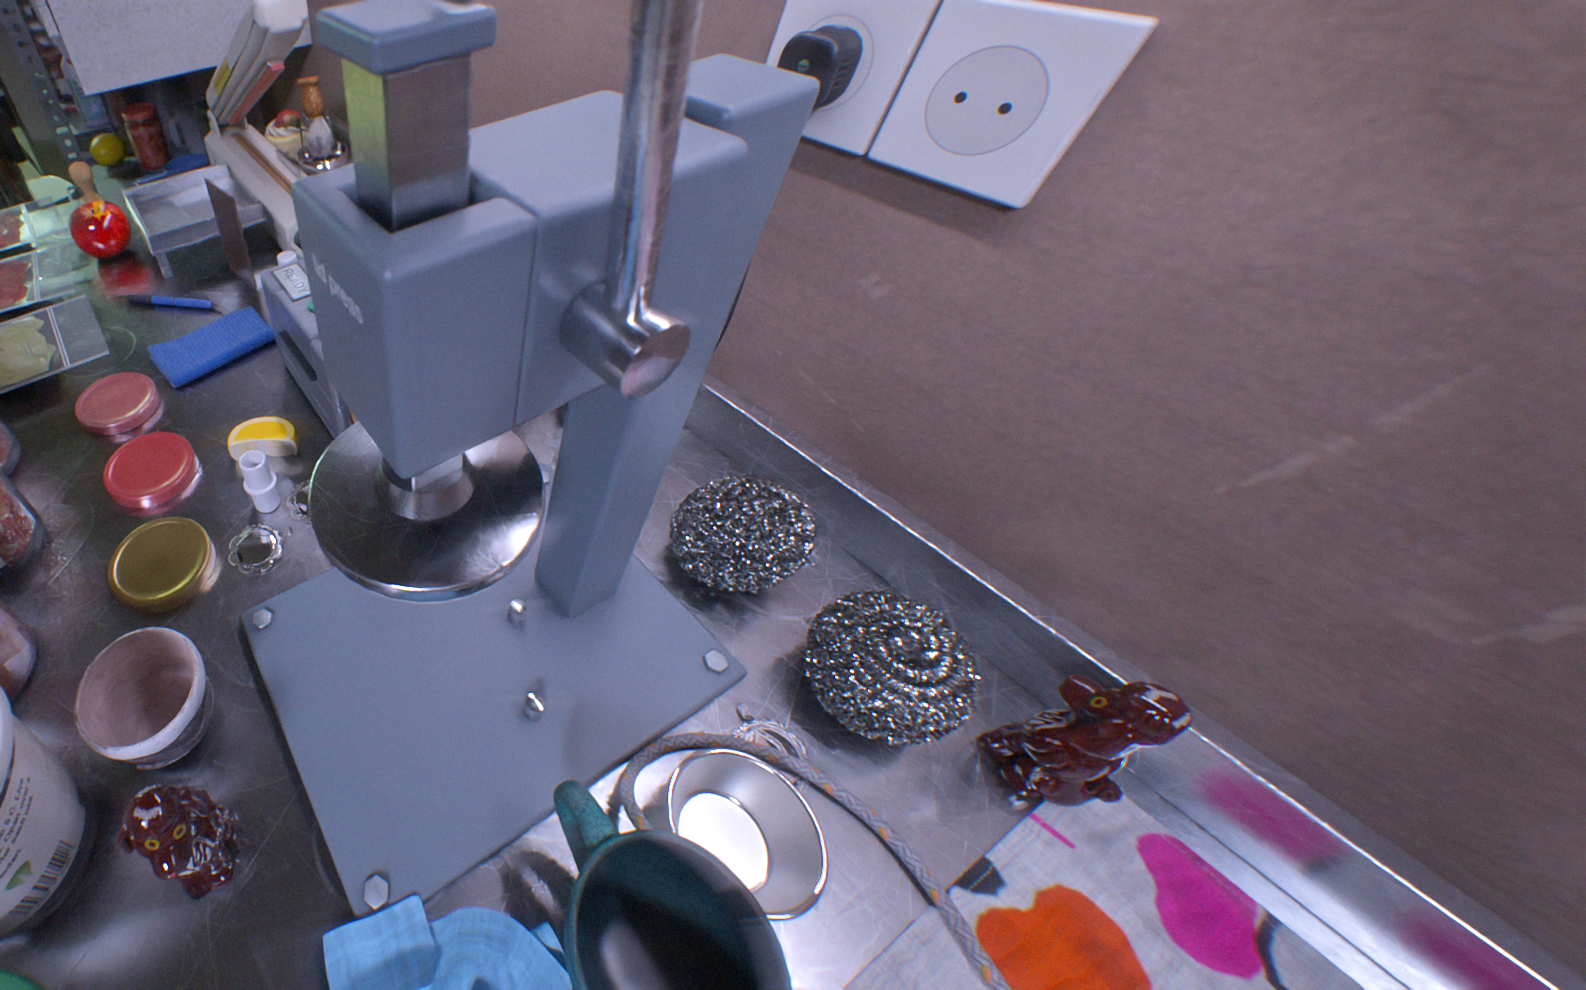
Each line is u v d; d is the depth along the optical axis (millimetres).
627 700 379
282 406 606
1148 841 321
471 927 303
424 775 359
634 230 146
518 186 166
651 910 307
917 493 426
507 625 419
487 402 193
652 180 136
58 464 575
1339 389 254
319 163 881
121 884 343
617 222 148
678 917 300
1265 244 256
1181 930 297
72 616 462
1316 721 297
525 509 248
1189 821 326
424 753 367
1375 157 227
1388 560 260
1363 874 277
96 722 361
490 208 159
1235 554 300
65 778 334
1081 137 291
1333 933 293
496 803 346
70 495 547
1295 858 295
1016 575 390
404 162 148
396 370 164
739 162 178
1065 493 351
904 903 312
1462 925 257
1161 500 316
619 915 308
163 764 364
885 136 353
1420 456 243
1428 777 273
